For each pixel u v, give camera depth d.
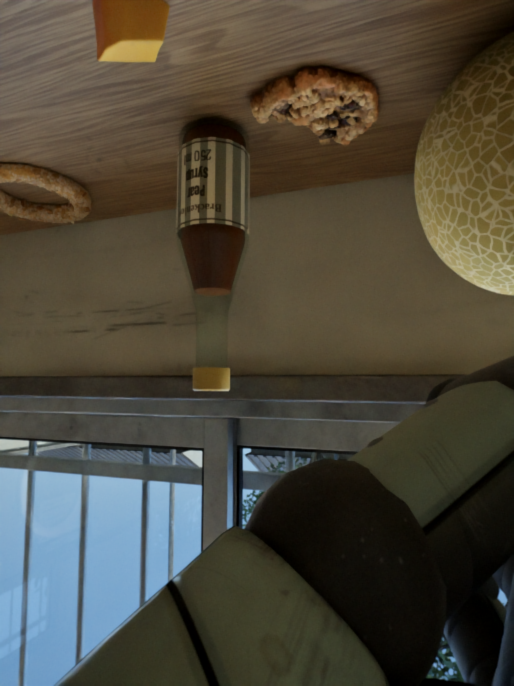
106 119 0.353
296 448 0.595
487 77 0.231
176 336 0.536
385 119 0.351
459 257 0.268
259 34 0.267
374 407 0.523
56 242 0.611
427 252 0.445
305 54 0.283
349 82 0.298
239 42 0.274
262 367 0.495
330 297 0.475
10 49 0.280
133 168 0.432
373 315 0.459
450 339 0.432
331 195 0.484
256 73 0.301
